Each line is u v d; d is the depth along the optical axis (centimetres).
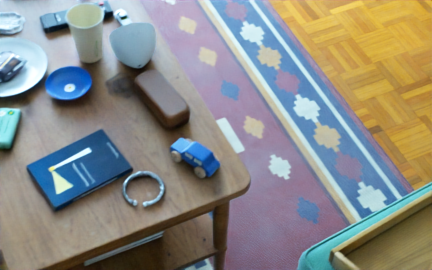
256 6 268.8
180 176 168.0
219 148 173.2
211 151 166.5
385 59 253.8
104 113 179.3
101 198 163.8
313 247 166.3
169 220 161.3
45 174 165.9
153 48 186.7
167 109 174.3
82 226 159.2
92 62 189.8
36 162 168.0
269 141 229.6
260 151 227.1
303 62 251.4
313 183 219.9
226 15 265.5
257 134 231.3
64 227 159.0
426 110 239.5
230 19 264.3
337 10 269.1
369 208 214.6
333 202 215.7
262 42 257.1
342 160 225.4
